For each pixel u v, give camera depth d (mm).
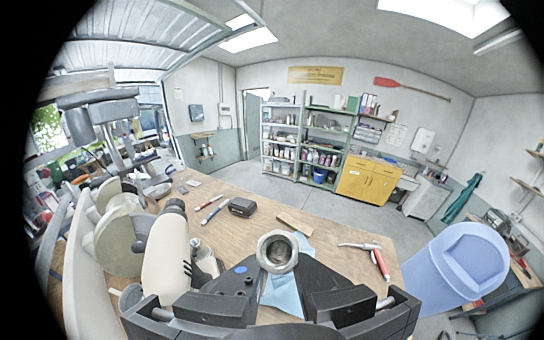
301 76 1788
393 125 1650
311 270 83
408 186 1753
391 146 1830
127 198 191
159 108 2696
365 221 1719
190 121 1715
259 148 3924
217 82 1853
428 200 1549
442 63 658
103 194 161
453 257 373
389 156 1925
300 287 74
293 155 2291
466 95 831
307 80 1795
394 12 392
